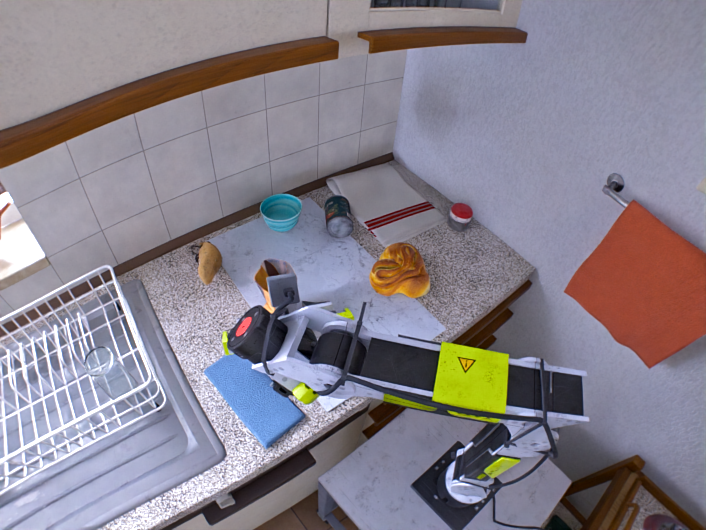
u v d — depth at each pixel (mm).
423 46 543
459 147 1012
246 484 689
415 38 523
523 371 371
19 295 712
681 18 465
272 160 976
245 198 1002
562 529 1047
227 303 841
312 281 891
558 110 717
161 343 757
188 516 628
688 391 675
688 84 487
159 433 635
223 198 956
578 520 1067
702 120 491
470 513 639
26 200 611
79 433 586
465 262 961
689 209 557
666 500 736
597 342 867
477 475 506
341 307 847
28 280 710
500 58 771
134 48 336
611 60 564
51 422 612
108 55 322
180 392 689
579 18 572
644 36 504
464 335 869
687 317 567
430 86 991
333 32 476
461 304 871
